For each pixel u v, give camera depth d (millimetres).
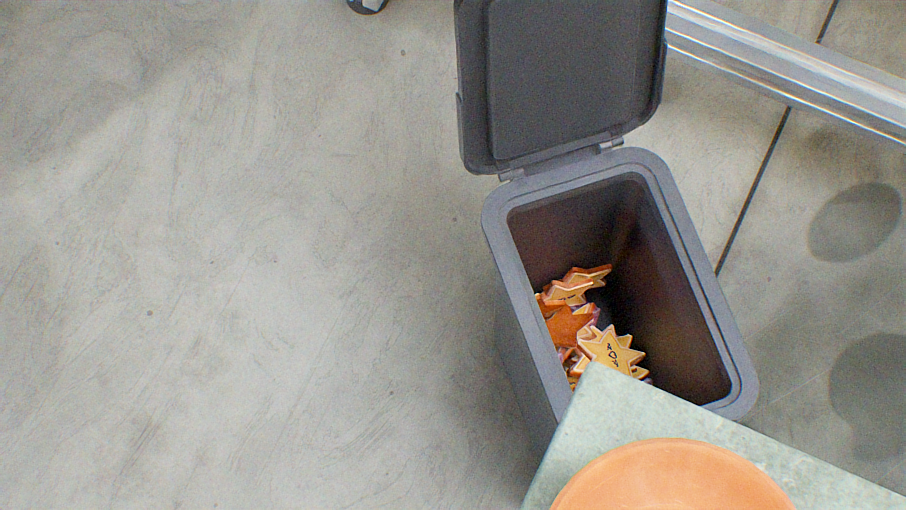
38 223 1755
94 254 1743
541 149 1438
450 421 1685
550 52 1307
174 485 1657
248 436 1676
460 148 1391
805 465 904
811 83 1578
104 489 1654
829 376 1708
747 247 1758
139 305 1724
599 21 1294
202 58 1828
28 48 1829
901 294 1742
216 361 1704
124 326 1715
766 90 1614
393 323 1721
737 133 1805
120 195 1768
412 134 1799
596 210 1516
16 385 1691
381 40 1839
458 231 1759
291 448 1672
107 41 1833
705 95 1821
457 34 1259
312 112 1806
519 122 1372
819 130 1808
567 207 1487
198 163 1783
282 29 1842
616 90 1380
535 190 1435
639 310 1611
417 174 1782
